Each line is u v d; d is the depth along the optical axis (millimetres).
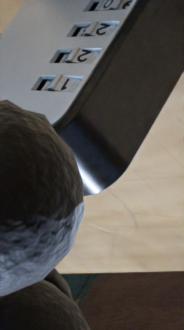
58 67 176
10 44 197
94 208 336
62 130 160
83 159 165
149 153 260
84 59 172
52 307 70
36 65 182
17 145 56
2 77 189
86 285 3169
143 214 309
